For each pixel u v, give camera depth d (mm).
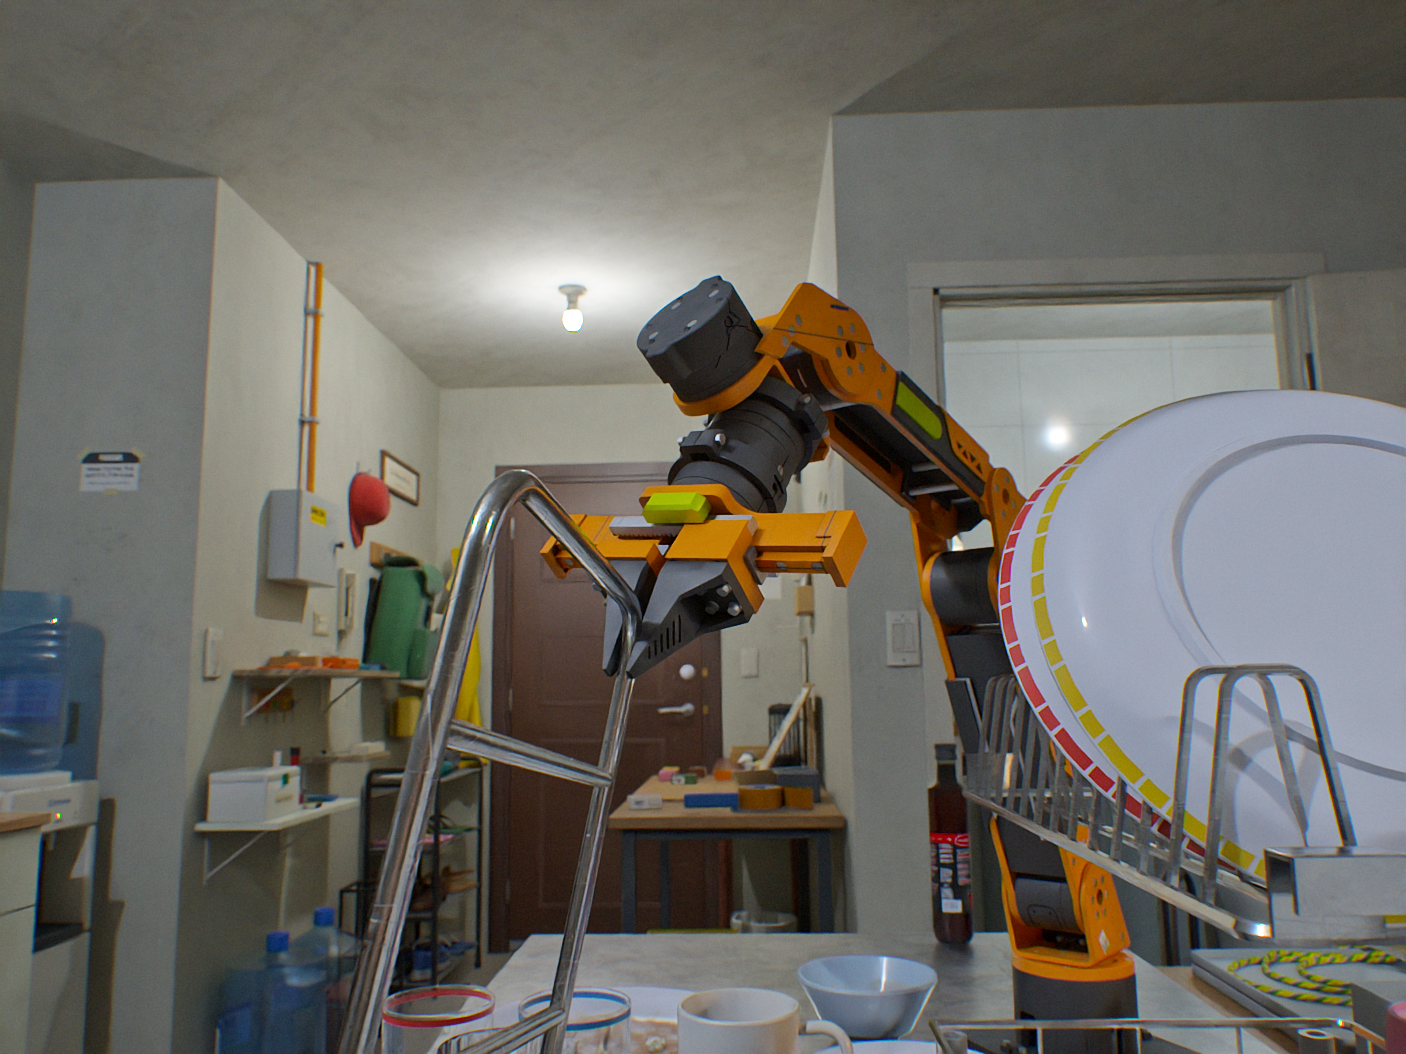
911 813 2370
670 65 2395
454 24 2236
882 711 2405
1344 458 444
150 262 2855
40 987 2326
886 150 2598
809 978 955
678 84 2472
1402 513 426
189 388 2798
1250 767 366
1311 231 2523
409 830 296
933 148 2594
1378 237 2513
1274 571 412
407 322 4050
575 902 501
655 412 4896
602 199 3050
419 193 2998
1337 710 375
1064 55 2375
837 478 2638
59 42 2276
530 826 4651
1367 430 452
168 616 2712
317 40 2284
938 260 2552
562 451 4888
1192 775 371
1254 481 439
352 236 3275
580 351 4428
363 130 2655
